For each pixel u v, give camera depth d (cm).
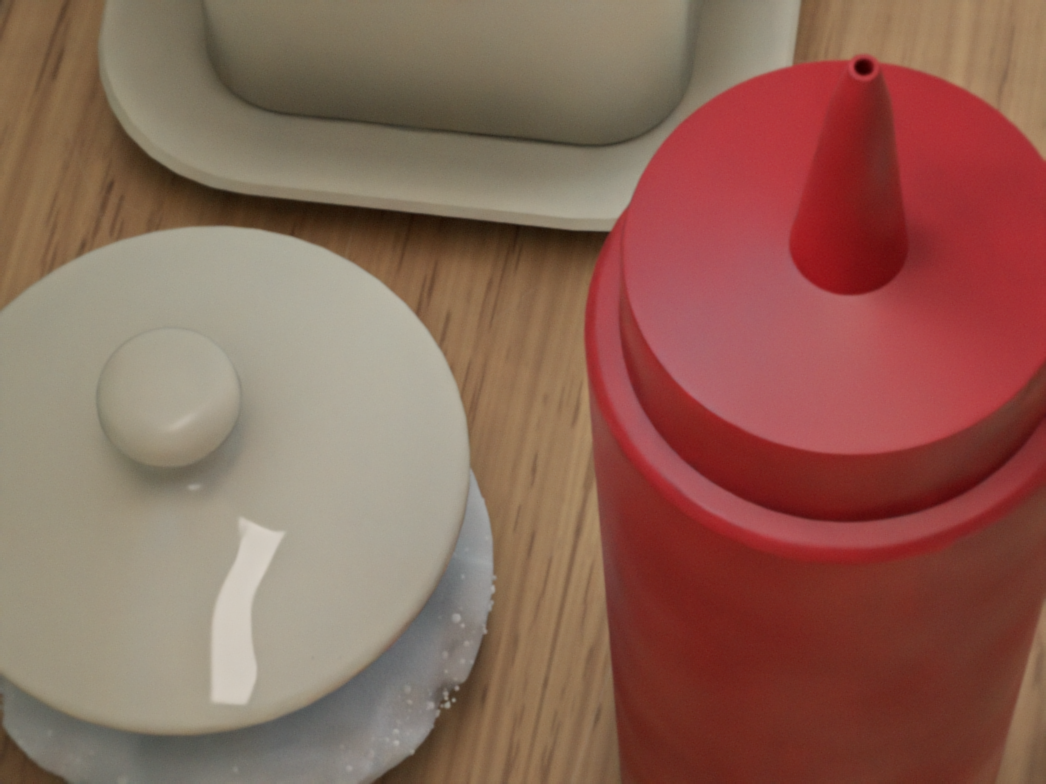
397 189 48.7
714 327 29.1
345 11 47.7
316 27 48.2
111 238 50.4
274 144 50.1
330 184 48.8
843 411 28.6
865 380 28.7
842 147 27.2
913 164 29.8
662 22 47.9
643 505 30.9
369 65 48.8
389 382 41.0
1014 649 34.4
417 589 39.8
